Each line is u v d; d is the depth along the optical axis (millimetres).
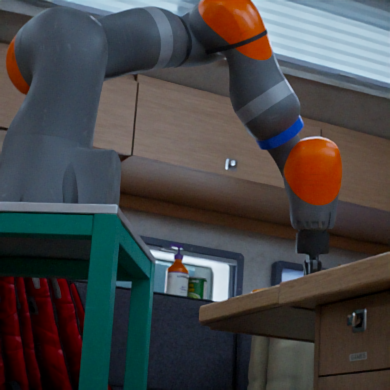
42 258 1827
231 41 1960
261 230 3454
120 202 3210
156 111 2896
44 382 2160
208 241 3360
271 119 1990
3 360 2067
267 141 2047
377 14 3029
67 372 2128
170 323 2695
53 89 1657
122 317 2629
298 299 1686
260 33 1969
